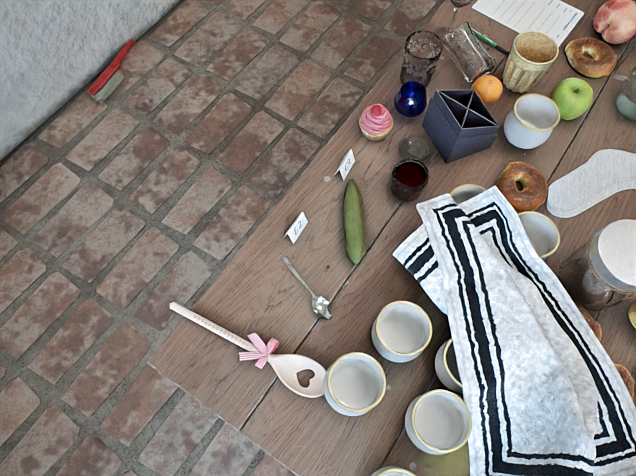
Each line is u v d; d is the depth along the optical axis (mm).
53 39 1772
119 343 1606
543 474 695
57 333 1614
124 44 2061
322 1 2226
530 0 1199
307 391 819
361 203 943
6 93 1731
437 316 887
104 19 1909
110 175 1848
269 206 1817
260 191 1840
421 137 1036
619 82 1107
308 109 1988
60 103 1949
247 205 1813
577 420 683
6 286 1671
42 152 1881
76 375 1566
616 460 771
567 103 1017
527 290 814
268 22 2165
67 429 1502
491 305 796
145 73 2041
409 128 1044
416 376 845
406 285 908
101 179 1842
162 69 2048
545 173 1010
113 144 1901
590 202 983
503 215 861
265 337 864
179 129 1936
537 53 1059
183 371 838
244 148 1909
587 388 730
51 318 1633
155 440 1496
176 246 1743
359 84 2047
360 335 870
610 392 811
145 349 1601
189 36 2126
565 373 737
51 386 1552
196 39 2116
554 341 789
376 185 988
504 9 1185
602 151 1030
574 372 751
